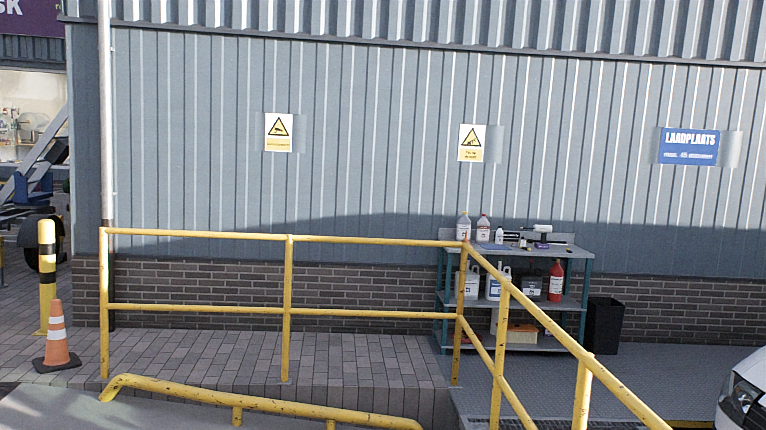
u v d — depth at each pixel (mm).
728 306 5414
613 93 5037
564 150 5081
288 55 4806
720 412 3546
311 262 5072
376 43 4798
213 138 4857
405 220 5081
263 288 5084
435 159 5019
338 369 4443
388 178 5010
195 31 4729
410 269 5152
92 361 4364
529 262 5212
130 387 4053
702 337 5443
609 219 5210
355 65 4855
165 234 3953
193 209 4933
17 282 6195
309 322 5159
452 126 4987
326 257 5081
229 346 4773
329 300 5142
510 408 3980
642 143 5127
